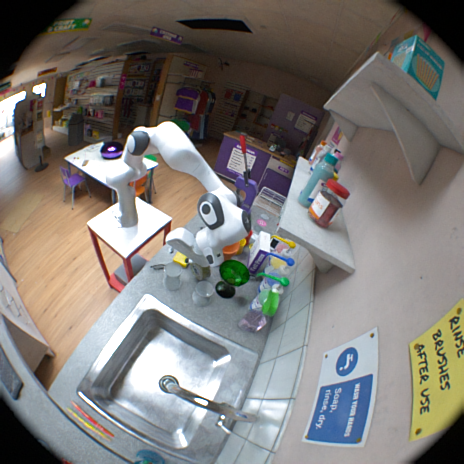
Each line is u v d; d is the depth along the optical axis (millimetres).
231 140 3008
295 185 621
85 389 296
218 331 660
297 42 1533
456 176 124
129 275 979
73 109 3307
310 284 596
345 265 387
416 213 232
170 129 522
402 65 96
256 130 5157
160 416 437
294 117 3584
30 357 417
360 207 492
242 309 765
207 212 537
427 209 201
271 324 750
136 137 524
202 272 742
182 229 608
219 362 668
